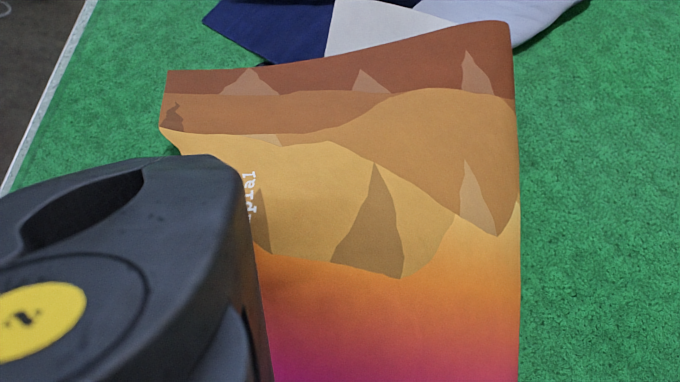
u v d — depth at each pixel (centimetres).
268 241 19.3
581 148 33.7
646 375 28.2
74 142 37.1
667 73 35.3
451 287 22.6
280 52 38.1
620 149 33.4
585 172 33.0
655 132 33.7
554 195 32.6
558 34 37.3
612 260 30.8
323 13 39.2
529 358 29.0
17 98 131.6
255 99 26.8
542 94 35.5
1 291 8.1
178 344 7.5
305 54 37.7
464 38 32.4
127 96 38.3
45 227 11.2
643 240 31.1
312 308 20.8
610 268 30.6
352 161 22.2
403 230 21.5
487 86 30.4
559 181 32.9
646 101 34.6
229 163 19.3
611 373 28.4
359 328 21.4
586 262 30.8
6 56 137.4
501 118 29.5
